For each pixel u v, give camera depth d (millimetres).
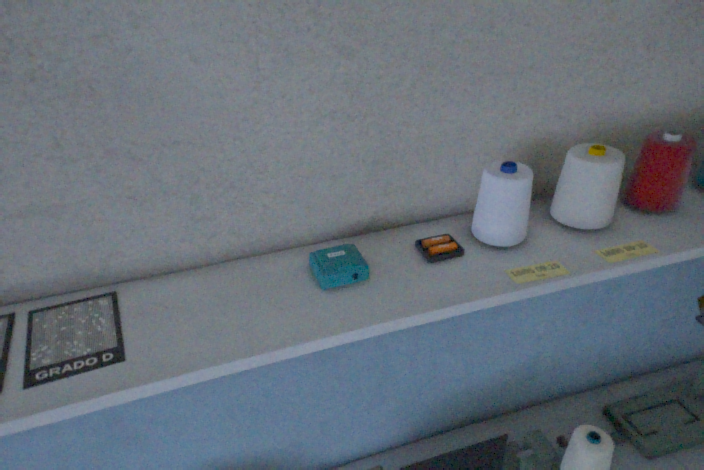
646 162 1098
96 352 828
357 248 1045
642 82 1132
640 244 1045
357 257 965
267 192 975
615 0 1019
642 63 1108
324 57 891
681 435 1471
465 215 1139
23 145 816
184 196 929
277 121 917
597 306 1454
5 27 742
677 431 1481
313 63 890
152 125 856
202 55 830
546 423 1531
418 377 1366
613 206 1065
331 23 869
